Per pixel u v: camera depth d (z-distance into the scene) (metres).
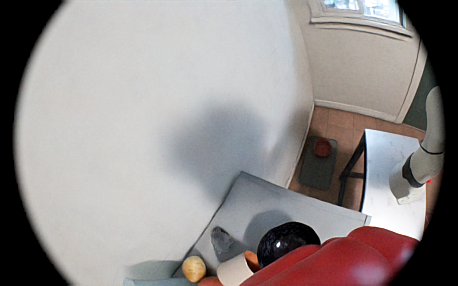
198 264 0.229
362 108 0.897
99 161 0.135
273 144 0.580
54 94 0.056
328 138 1.050
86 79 0.096
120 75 0.137
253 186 0.350
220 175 0.353
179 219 0.272
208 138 0.297
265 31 0.378
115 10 0.080
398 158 0.224
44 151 0.051
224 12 0.235
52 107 0.058
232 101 0.329
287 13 0.517
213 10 0.212
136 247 0.184
